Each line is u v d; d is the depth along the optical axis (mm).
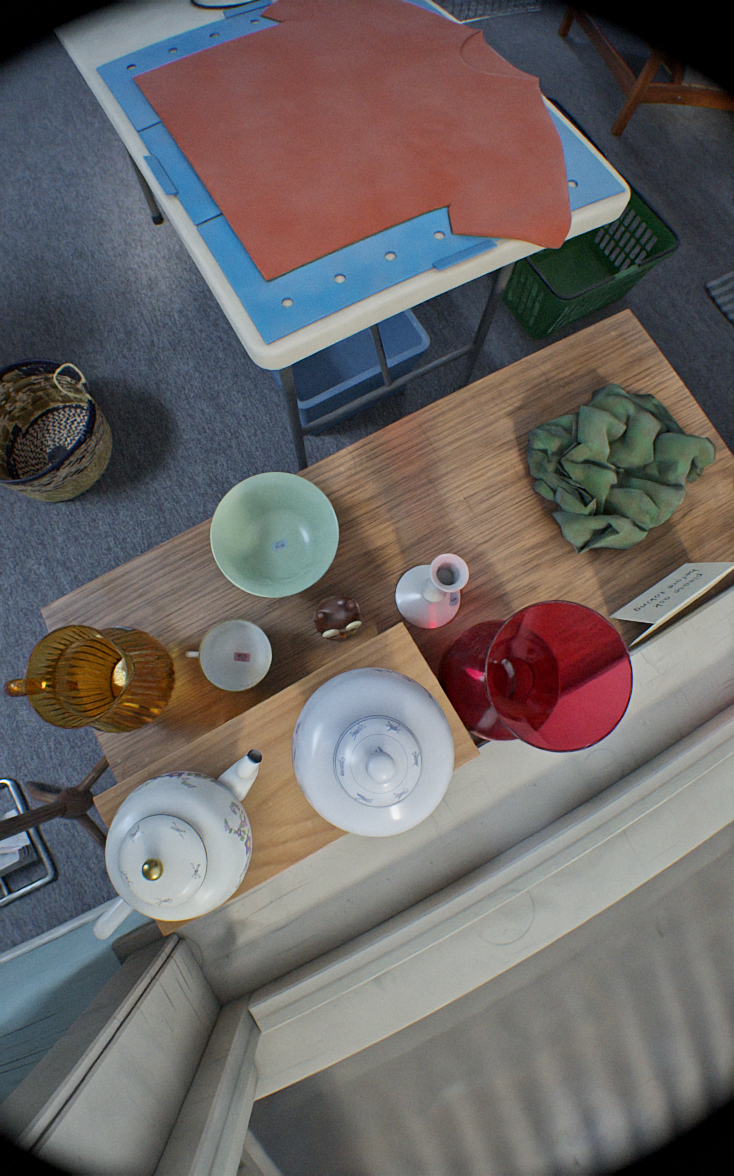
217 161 711
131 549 1391
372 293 676
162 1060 493
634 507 735
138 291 1520
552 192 698
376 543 790
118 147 1622
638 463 756
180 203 708
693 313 1500
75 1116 349
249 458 1429
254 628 734
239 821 512
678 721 725
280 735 602
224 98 734
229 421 1447
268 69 745
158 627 772
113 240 1554
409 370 1350
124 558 1387
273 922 687
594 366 836
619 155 1605
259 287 678
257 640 754
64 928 1152
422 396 1455
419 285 684
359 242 689
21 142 1642
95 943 907
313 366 1467
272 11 775
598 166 713
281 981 657
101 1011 505
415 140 715
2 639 1355
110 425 1449
